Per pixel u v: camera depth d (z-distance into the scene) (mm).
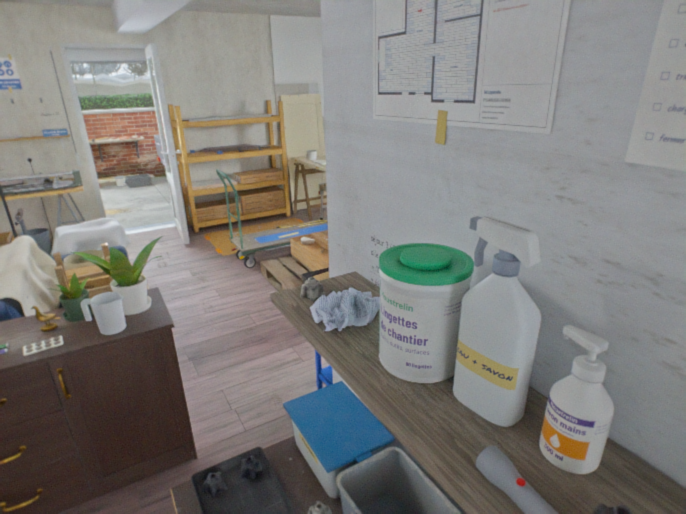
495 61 625
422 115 782
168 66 5081
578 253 578
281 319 3432
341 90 1003
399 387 696
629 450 573
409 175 852
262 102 5759
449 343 681
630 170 501
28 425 1703
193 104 5349
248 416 2450
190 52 5147
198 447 2250
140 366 1861
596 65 509
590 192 547
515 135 624
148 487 2034
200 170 5648
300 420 1126
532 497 479
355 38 913
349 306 875
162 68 5058
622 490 517
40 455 1765
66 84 4661
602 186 532
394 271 652
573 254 584
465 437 597
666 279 492
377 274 1035
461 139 715
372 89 898
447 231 791
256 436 2311
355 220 1072
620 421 576
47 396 1702
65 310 1884
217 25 5196
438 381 704
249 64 5521
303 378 2751
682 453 516
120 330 1797
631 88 482
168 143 4571
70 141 4846
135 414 1922
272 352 3020
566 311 612
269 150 5561
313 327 870
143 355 1851
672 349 502
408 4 754
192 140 5480
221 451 2223
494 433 603
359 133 975
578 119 540
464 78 681
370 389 693
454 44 684
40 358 1635
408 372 702
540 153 596
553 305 628
